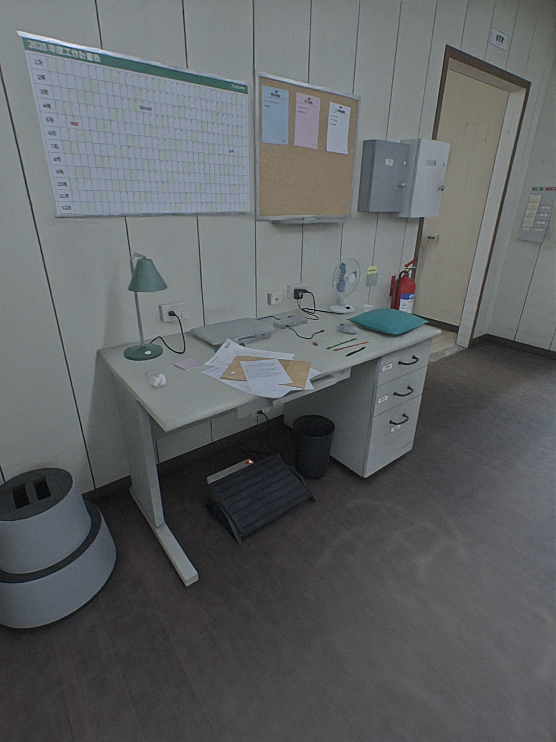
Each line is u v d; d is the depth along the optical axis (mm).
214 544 1580
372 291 2541
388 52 1984
